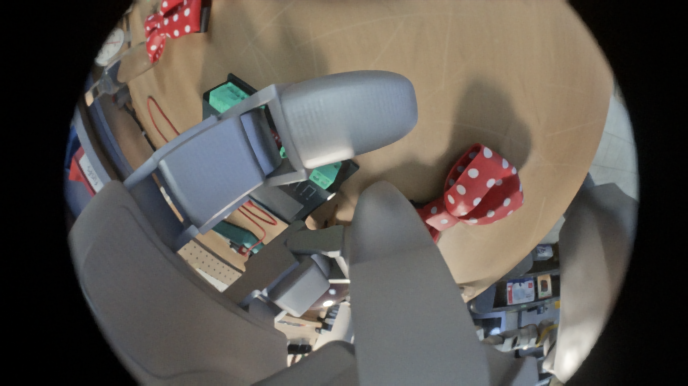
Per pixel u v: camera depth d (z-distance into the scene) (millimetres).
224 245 461
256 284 56
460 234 143
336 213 164
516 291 1067
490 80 54
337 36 62
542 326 155
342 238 69
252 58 76
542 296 850
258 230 317
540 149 62
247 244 330
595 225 57
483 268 183
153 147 238
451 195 86
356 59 69
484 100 62
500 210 78
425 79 67
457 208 86
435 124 82
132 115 155
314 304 123
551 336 98
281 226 252
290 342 683
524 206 94
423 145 94
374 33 57
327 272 78
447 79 63
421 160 102
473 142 81
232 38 65
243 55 75
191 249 356
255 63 79
